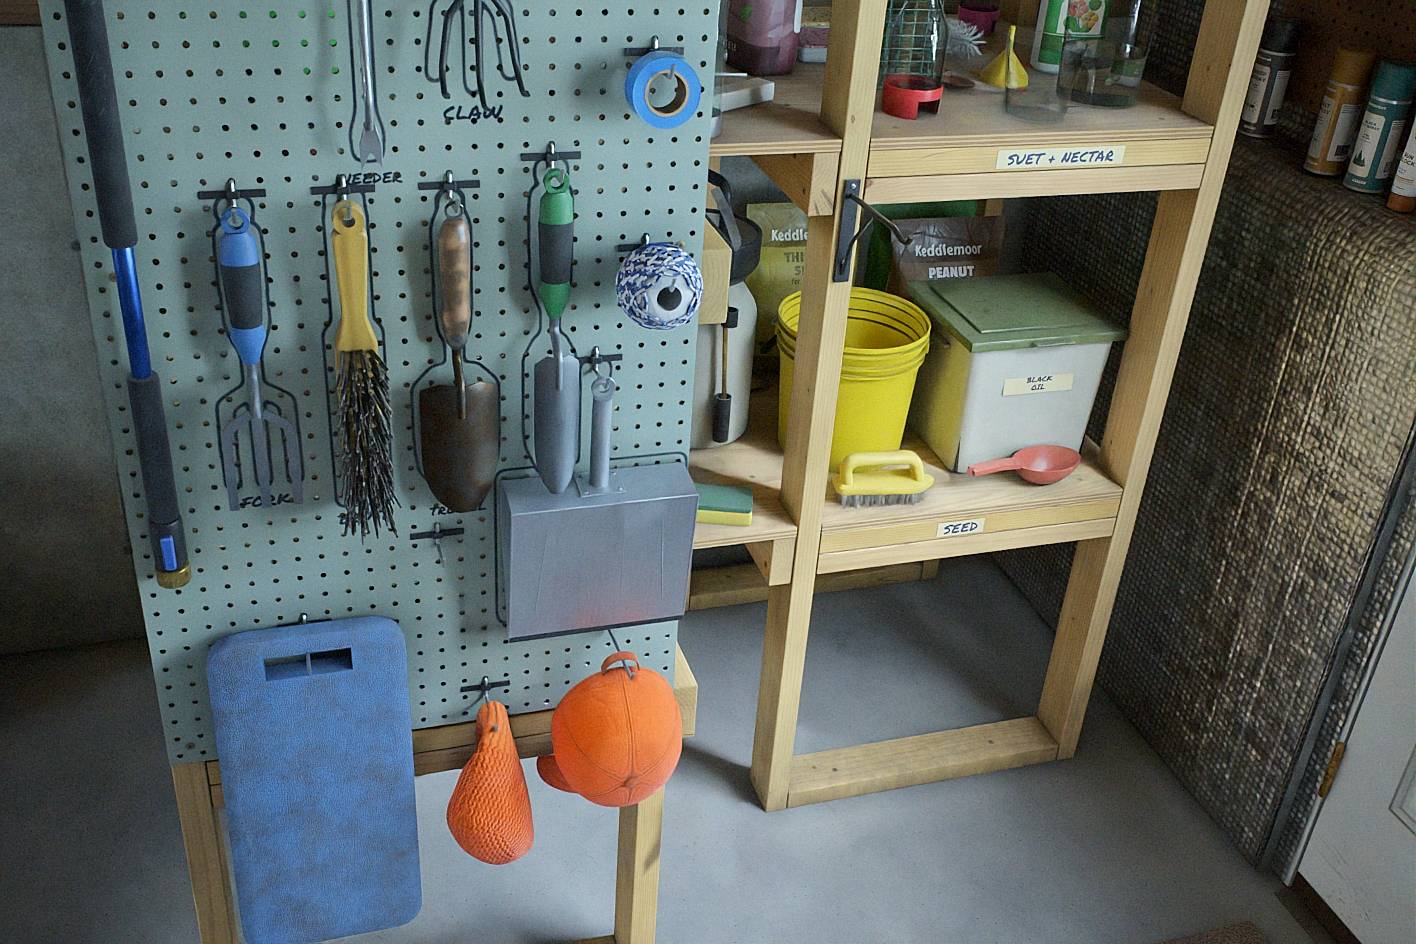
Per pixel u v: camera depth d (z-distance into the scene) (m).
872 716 2.675
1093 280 2.663
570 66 1.355
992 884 2.326
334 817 1.664
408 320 1.438
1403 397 1.962
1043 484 2.298
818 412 2.038
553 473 1.525
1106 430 2.332
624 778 1.667
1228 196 2.271
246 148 1.304
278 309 1.391
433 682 1.681
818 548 2.173
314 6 1.259
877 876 2.325
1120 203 2.556
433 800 2.412
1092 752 2.625
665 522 1.584
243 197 1.324
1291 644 2.233
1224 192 2.279
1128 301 2.560
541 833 2.362
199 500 1.470
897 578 3.057
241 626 1.563
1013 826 2.445
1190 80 2.036
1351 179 2.092
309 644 1.551
